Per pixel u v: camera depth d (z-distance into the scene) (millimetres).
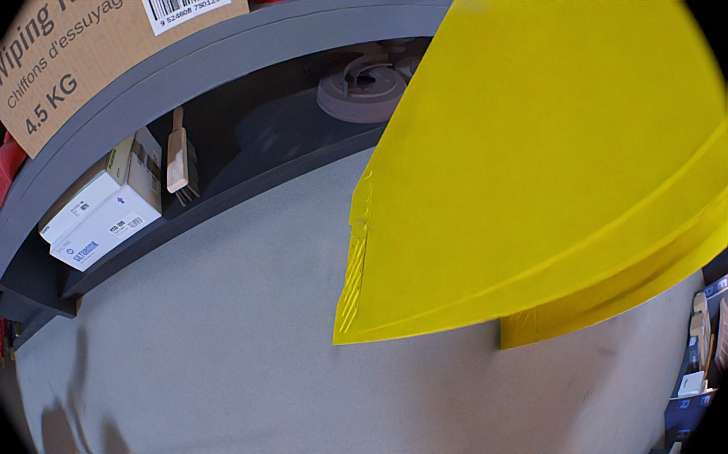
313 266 454
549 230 62
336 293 432
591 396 290
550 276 59
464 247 109
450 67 152
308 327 403
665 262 61
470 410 326
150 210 379
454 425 315
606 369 313
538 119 70
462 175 122
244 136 505
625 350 322
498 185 92
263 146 488
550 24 55
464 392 344
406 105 252
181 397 319
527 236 71
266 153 478
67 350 294
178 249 462
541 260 63
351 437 312
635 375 274
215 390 337
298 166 520
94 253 337
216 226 490
